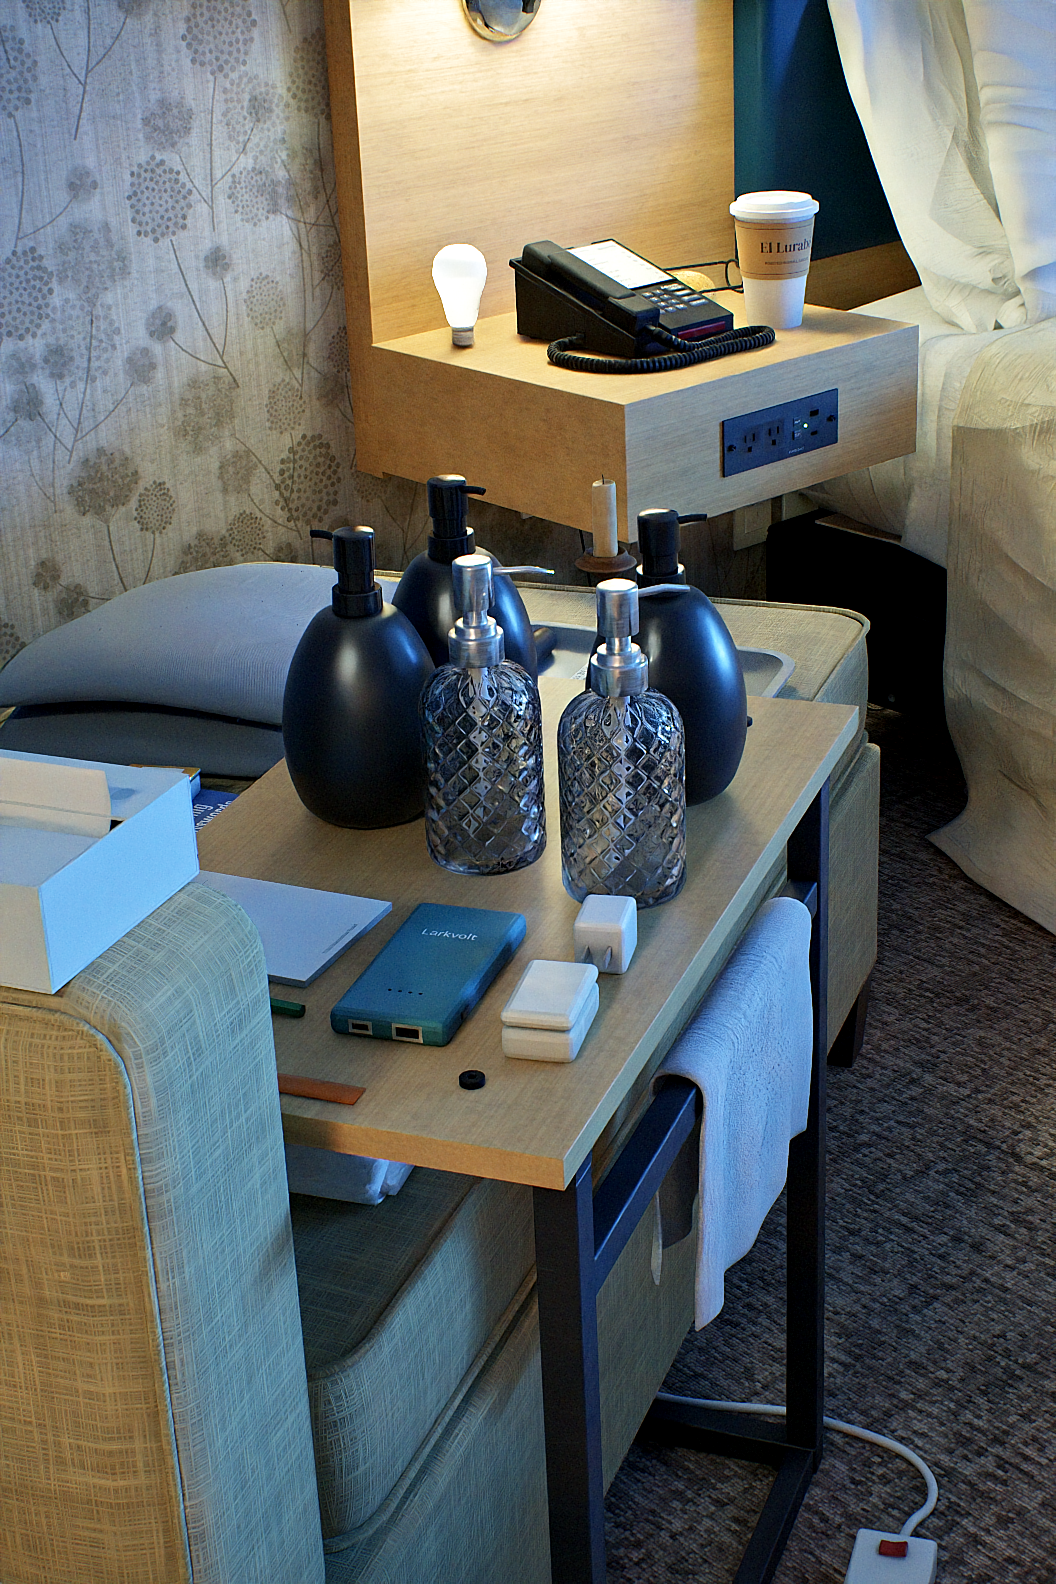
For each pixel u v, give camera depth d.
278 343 2.616
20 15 2.307
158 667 1.961
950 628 2.828
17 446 2.435
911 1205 2.241
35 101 2.342
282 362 2.627
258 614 2.045
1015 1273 2.135
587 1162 1.230
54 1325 1.063
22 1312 1.066
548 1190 1.223
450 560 1.580
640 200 2.849
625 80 2.781
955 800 3.088
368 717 1.475
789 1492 1.834
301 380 2.651
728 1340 2.062
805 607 2.349
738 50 2.862
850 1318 2.084
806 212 2.570
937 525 2.799
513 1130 1.186
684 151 2.875
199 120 2.472
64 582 2.518
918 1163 2.306
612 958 1.326
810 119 2.924
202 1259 1.069
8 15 2.298
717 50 2.865
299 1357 1.183
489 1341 1.473
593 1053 1.253
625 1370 1.739
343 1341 1.289
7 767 1.056
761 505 3.210
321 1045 1.272
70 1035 1.004
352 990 1.294
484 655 1.416
